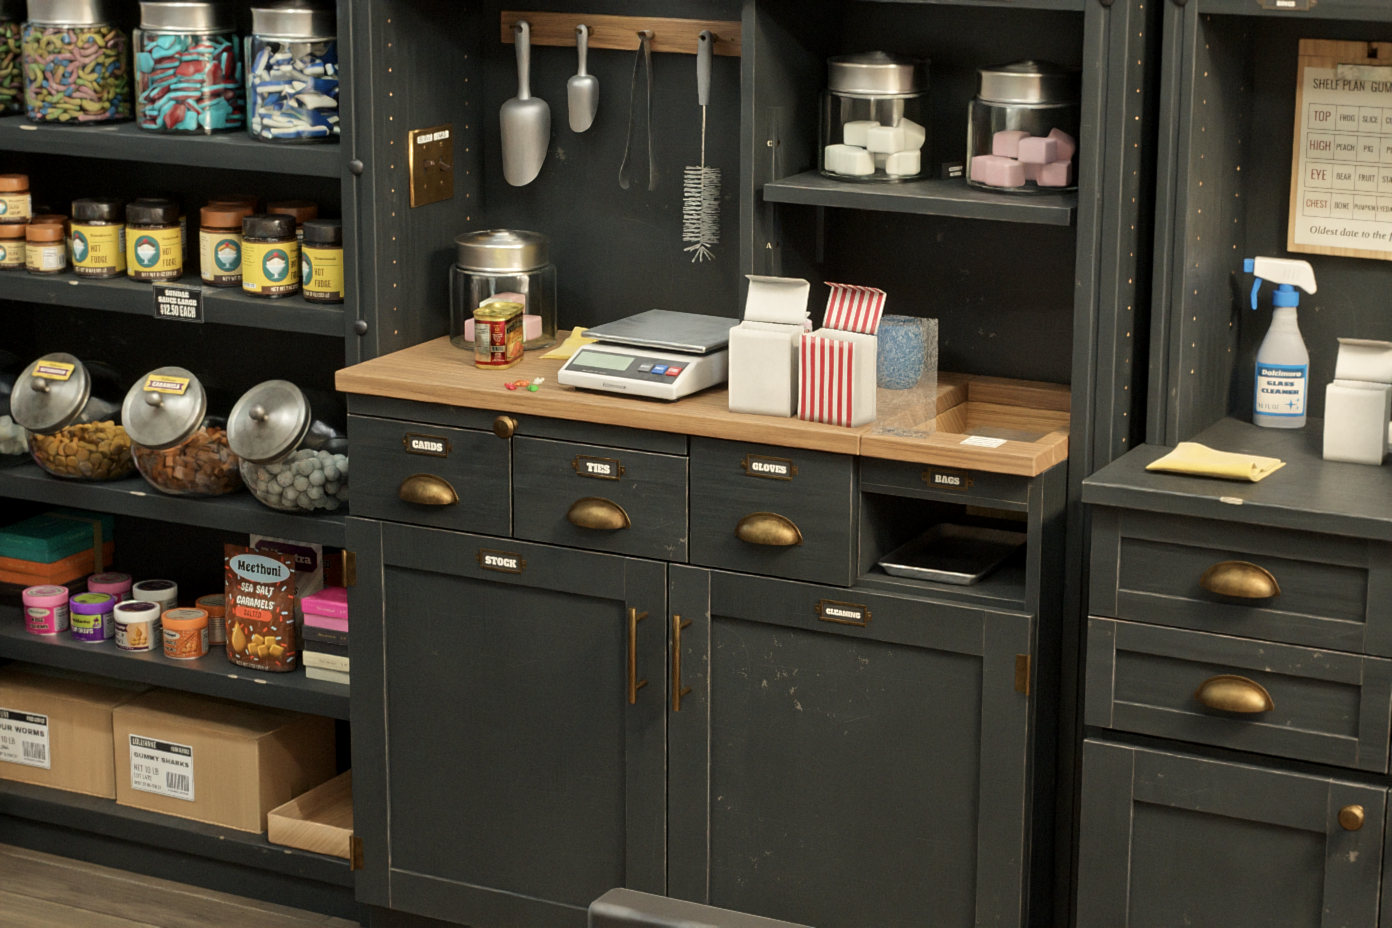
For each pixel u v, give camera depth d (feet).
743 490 13.148
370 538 14.167
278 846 15.369
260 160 14.435
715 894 13.715
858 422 12.919
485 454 13.752
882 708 13.088
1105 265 12.492
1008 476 12.604
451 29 14.599
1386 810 11.927
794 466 12.997
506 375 13.927
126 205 15.125
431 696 14.234
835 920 13.441
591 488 13.520
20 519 16.746
